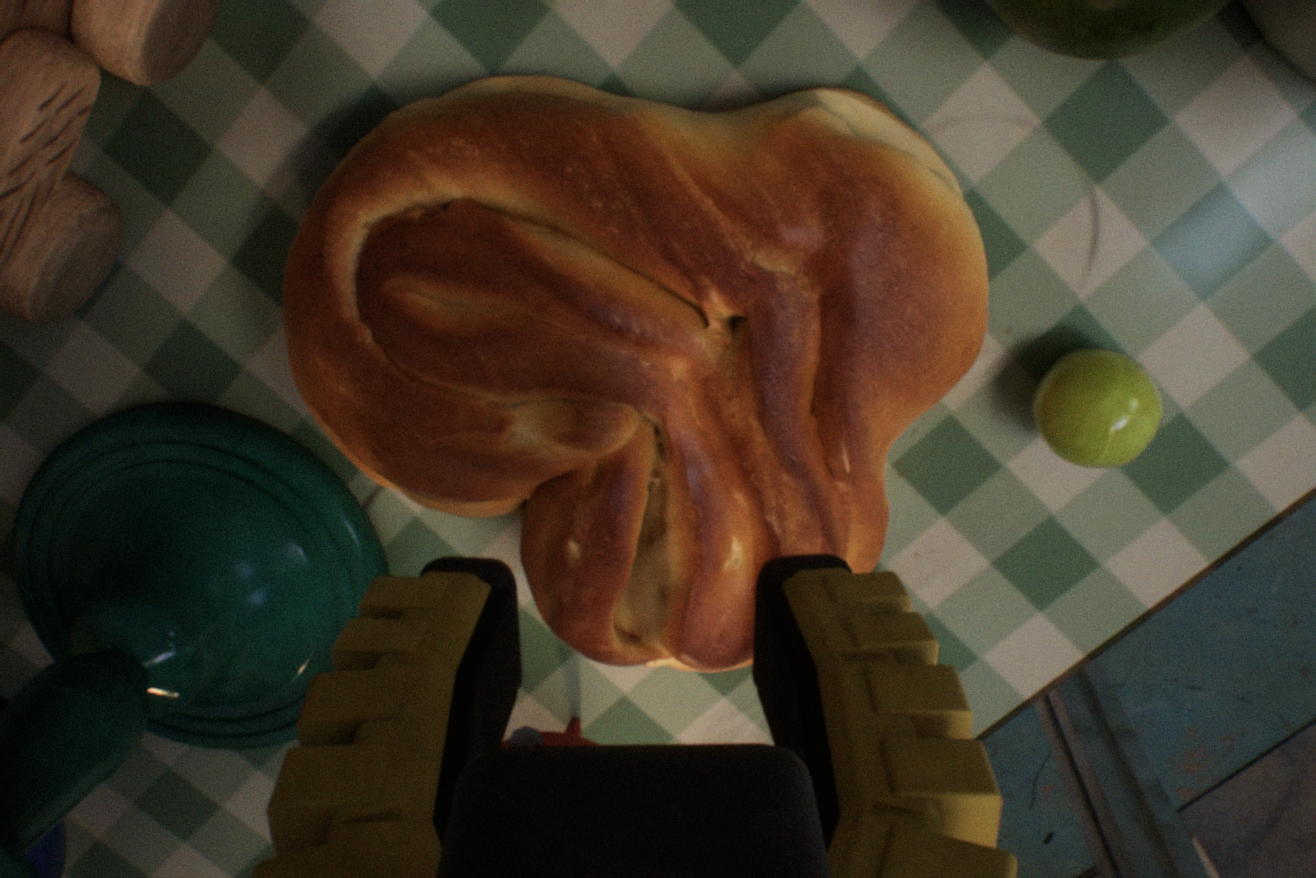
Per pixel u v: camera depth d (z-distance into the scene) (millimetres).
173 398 295
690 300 234
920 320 235
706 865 64
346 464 299
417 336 232
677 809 68
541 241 228
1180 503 285
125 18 228
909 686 137
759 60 254
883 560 297
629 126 229
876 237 227
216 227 278
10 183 220
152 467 293
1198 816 1334
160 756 339
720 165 226
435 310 233
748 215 224
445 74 260
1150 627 1253
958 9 247
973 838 122
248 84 265
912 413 251
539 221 233
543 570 256
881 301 230
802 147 227
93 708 243
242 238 278
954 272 237
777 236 224
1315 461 278
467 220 227
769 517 248
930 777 122
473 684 141
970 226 241
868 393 238
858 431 241
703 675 314
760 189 224
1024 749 1323
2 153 215
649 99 259
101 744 242
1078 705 735
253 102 266
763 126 231
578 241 232
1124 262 264
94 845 353
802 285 228
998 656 305
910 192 232
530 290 226
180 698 277
